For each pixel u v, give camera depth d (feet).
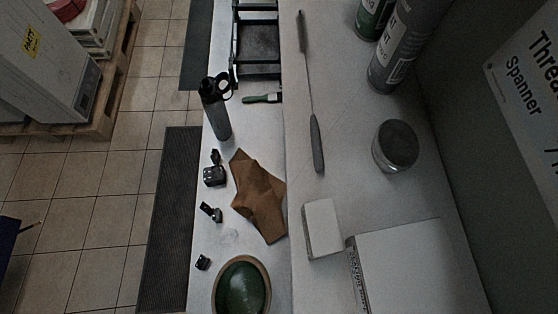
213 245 2.414
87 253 4.868
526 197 0.860
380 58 1.224
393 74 1.226
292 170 1.167
